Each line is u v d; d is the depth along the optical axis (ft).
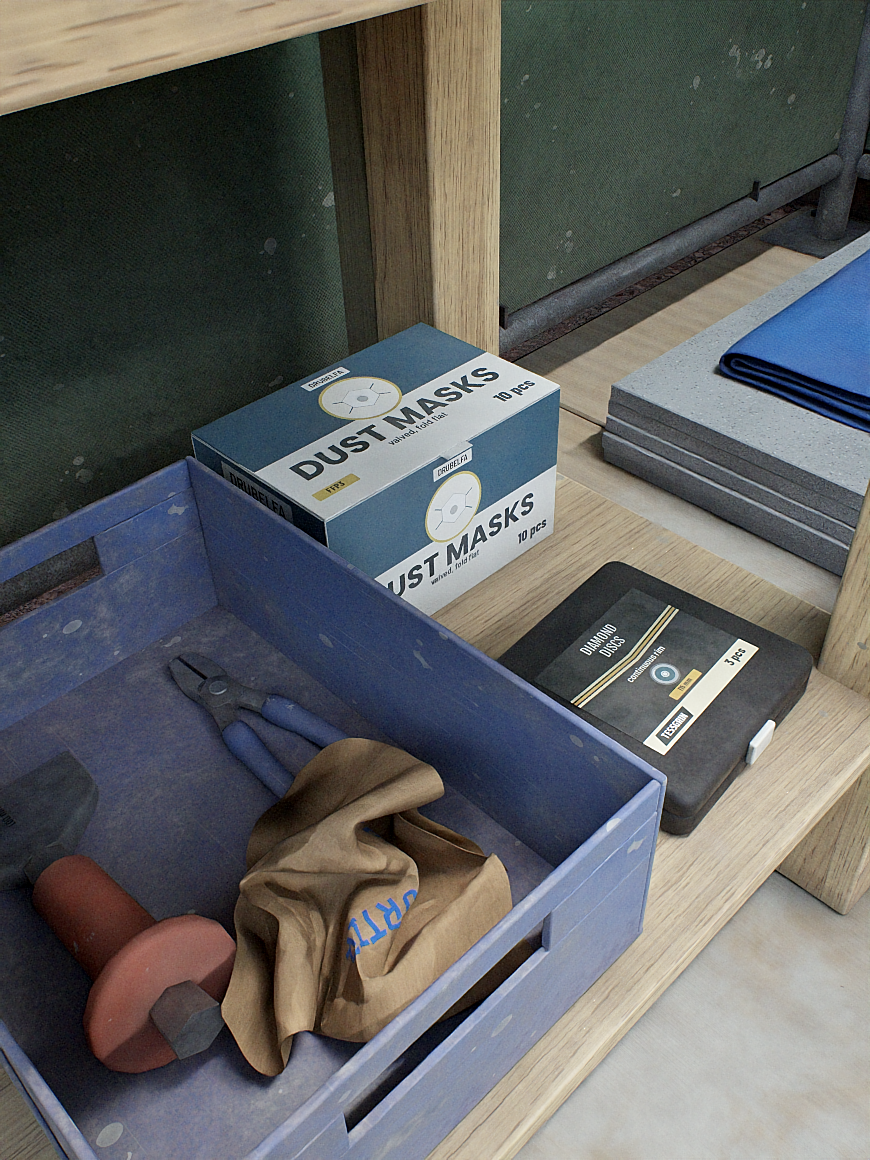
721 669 2.096
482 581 2.490
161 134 2.682
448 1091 1.449
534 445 2.389
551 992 1.569
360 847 1.644
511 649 2.158
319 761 1.803
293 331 3.272
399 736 2.044
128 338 2.872
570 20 3.510
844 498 3.354
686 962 1.789
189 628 2.333
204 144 2.781
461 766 1.916
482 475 2.300
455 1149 1.540
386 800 1.615
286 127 2.938
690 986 2.445
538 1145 2.192
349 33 2.525
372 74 2.355
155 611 2.268
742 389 3.787
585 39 3.599
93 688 2.203
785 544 3.607
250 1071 1.591
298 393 2.358
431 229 2.459
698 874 1.876
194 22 0.430
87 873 1.716
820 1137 2.189
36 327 2.672
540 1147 2.189
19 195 2.496
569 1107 2.248
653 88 3.968
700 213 4.565
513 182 3.662
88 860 1.764
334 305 3.344
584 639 2.171
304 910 1.627
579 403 4.371
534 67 3.489
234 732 2.035
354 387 2.371
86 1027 1.477
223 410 3.212
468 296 2.643
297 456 2.170
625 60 3.789
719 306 4.986
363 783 1.741
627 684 2.072
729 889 1.851
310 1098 1.180
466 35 2.264
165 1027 1.488
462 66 2.295
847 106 5.054
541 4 3.388
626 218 4.209
